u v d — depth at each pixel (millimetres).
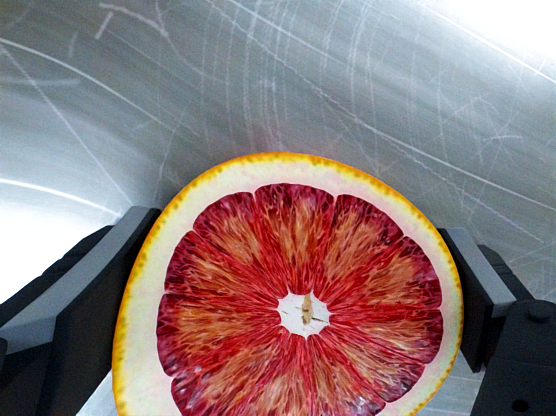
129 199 92
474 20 146
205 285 72
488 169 140
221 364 69
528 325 73
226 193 78
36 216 83
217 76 110
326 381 76
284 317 76
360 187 88
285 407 72
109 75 95
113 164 92
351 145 123
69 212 86
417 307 87
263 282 77
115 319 65
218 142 107
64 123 88
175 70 104
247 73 114
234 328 72
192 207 75
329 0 127
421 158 131
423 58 137
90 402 83
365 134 126
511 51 150
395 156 128
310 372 75
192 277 71
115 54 96
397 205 90
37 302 56
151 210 84
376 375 80
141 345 66
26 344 53
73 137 88
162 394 65
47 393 55
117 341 64
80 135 89
